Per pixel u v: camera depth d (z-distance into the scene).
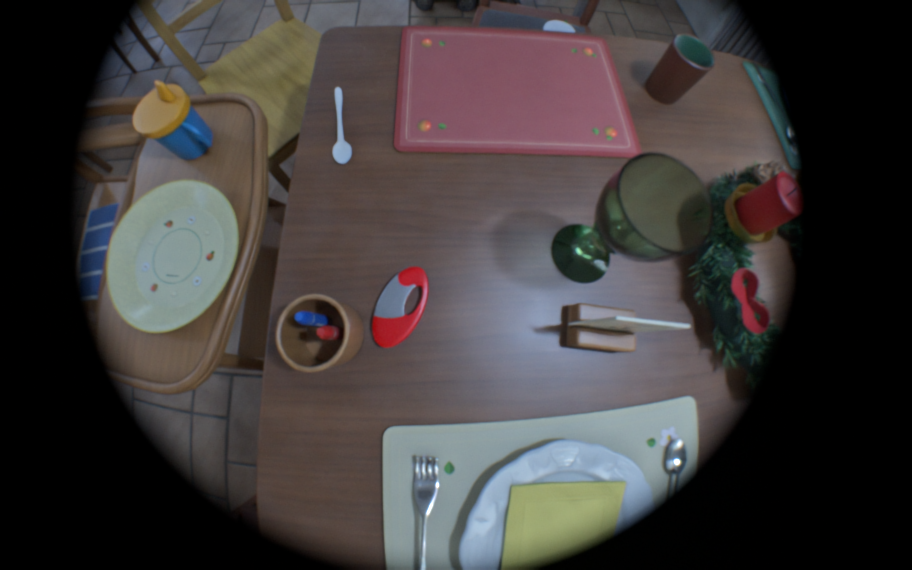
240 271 0.359
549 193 0.421
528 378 0.337
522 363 0.343
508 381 0.336
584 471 0.288
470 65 0.494
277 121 0.786
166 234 0.378
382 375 0.335
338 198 0.410
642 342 0.352
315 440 0.308
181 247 0.373
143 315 0.329
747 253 0.329
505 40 0.518
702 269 0.358
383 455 0.301
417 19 1.607
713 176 0.440
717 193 0.378
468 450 0.305
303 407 0.320
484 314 0.361
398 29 0.529
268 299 0.723
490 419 0.321
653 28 1.670
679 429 0.310
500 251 0.389
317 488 0.290
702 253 0.362
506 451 0.305
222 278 0.343
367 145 0.441
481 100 0.468
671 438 0.307
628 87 0.497
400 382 0.333
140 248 0.370
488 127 0.451
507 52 0.508
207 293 0.345
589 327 0.341
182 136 0.381
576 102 0.473
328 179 0.420
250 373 0.981
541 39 0.523
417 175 0.425
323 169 0.425
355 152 0.436
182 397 0.936
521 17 0.954
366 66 0.495
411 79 0.480
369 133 0.448
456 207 0.410
